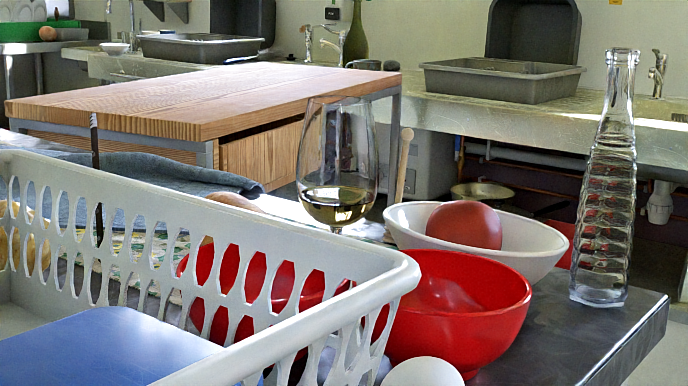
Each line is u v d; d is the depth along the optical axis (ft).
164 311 1.569
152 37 10.641
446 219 2.066
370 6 10.494
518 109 7.208
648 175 6.942
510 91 7.578
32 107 5.230
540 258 1.840
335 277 1.304
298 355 1.664
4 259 1.930
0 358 1.203
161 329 1.318
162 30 11.946
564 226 8.008
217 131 4.844
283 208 2.796
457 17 9.726
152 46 10.756
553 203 9.424
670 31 8.222
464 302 1.782
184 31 12.850
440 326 1.457
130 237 1.634
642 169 6.938
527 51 9.205
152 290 2.021
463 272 1.790
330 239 1.319
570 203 9.290
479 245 2.028
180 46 10.418
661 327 2.085
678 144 6.389
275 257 1.384
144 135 4.929
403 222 2.151
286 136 5.648
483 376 1.630
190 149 4.800
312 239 1.333
